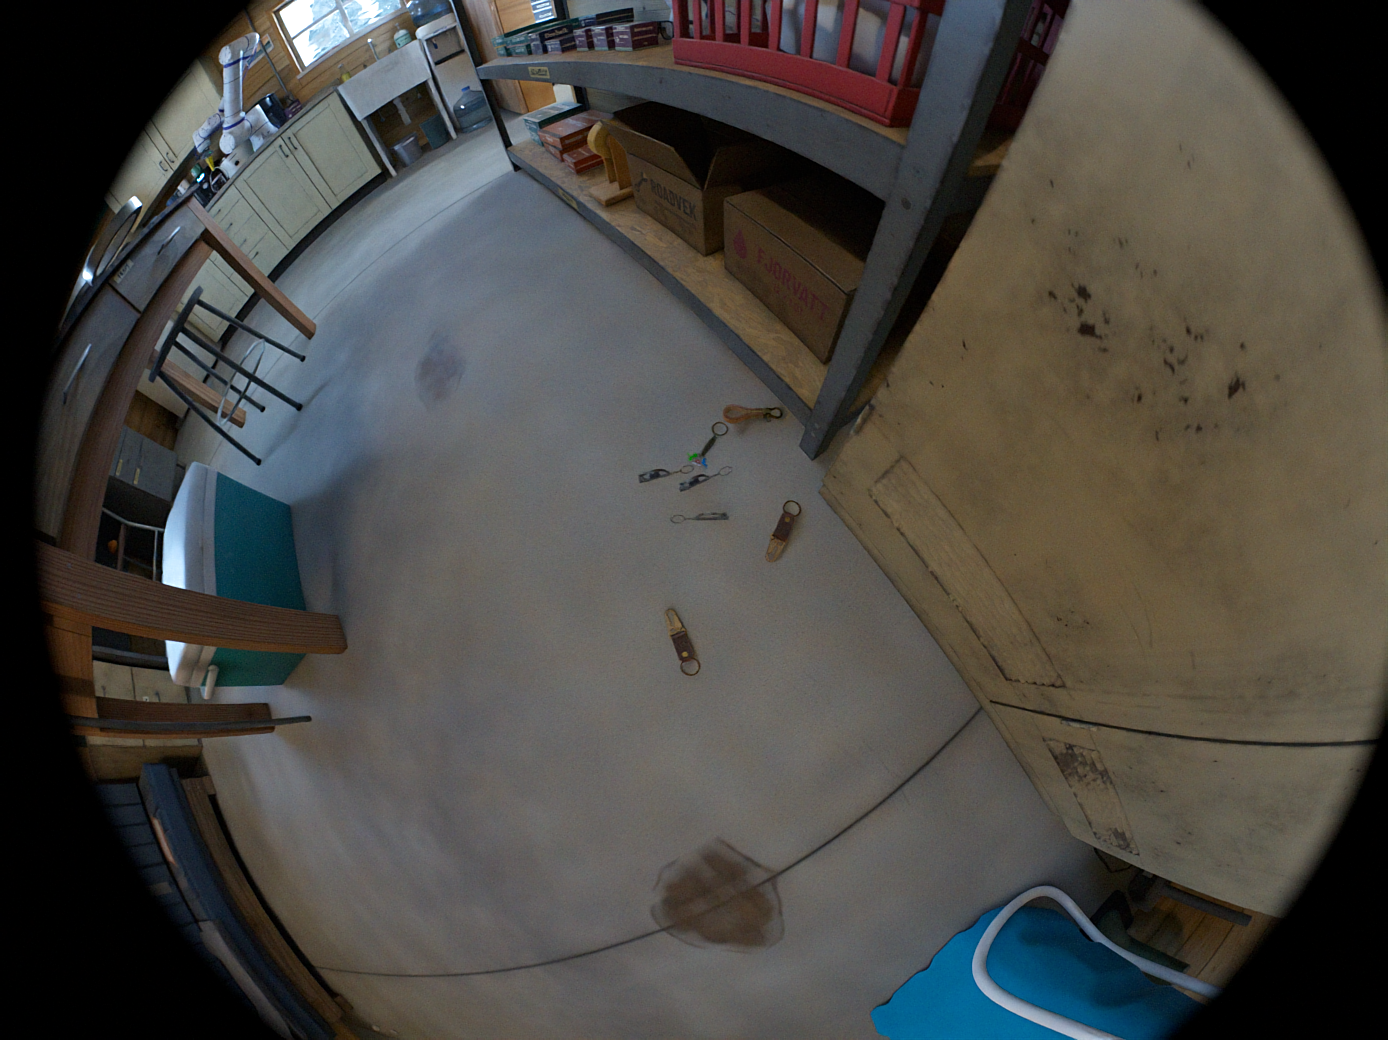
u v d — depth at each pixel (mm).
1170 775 150
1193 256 57
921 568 458
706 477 671
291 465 719
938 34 90
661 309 803
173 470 641
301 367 840
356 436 734
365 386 781
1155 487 135
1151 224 67
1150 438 127
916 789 522
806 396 598
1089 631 232
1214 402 80
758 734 563
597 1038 285
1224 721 94
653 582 636
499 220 969
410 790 499
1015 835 467
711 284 672
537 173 896
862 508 509
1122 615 191
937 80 121
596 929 431
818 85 203
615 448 705
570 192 809
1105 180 73
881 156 207
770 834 508
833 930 432
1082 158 75
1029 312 161
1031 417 203
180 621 166
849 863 483
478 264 896
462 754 536
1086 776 296
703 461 693
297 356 811
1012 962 232
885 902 447
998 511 281
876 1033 283
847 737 558
